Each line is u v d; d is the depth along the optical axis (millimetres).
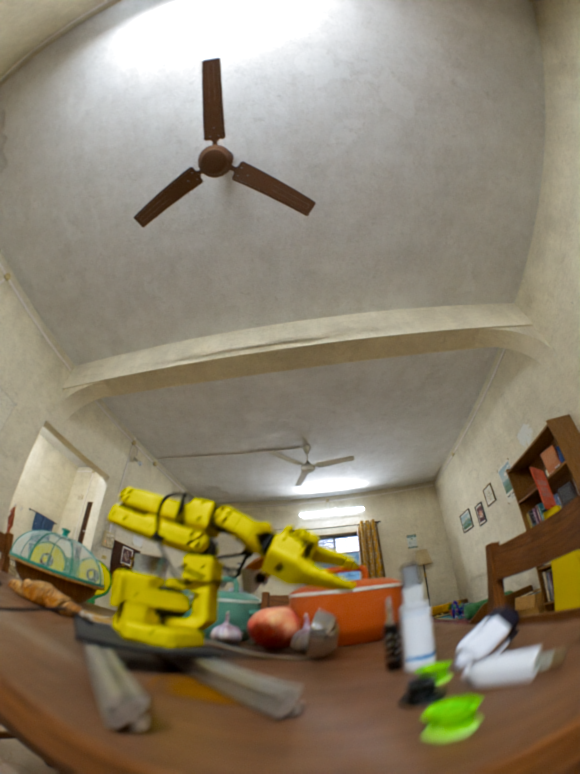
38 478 3485
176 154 1332
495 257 1800
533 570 1789
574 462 1291
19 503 2976
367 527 4445
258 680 134
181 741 60
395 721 79
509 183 1327
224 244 1837
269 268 1991
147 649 164
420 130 1193
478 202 1496
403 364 2706
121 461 3252
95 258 1800
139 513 329
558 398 1664
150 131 1185
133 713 63
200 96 1061
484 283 1990
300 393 3004
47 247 1642
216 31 724
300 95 1093
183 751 52
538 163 1132
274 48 848
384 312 2239
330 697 133
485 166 1282
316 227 1759
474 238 1712
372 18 633
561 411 1633
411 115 1126
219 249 1863
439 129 1162
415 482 4886
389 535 4418
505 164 1228
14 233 1466
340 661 255
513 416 2362
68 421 2454
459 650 143
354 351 2160
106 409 3110
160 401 3075
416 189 1505
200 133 1248
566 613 202
